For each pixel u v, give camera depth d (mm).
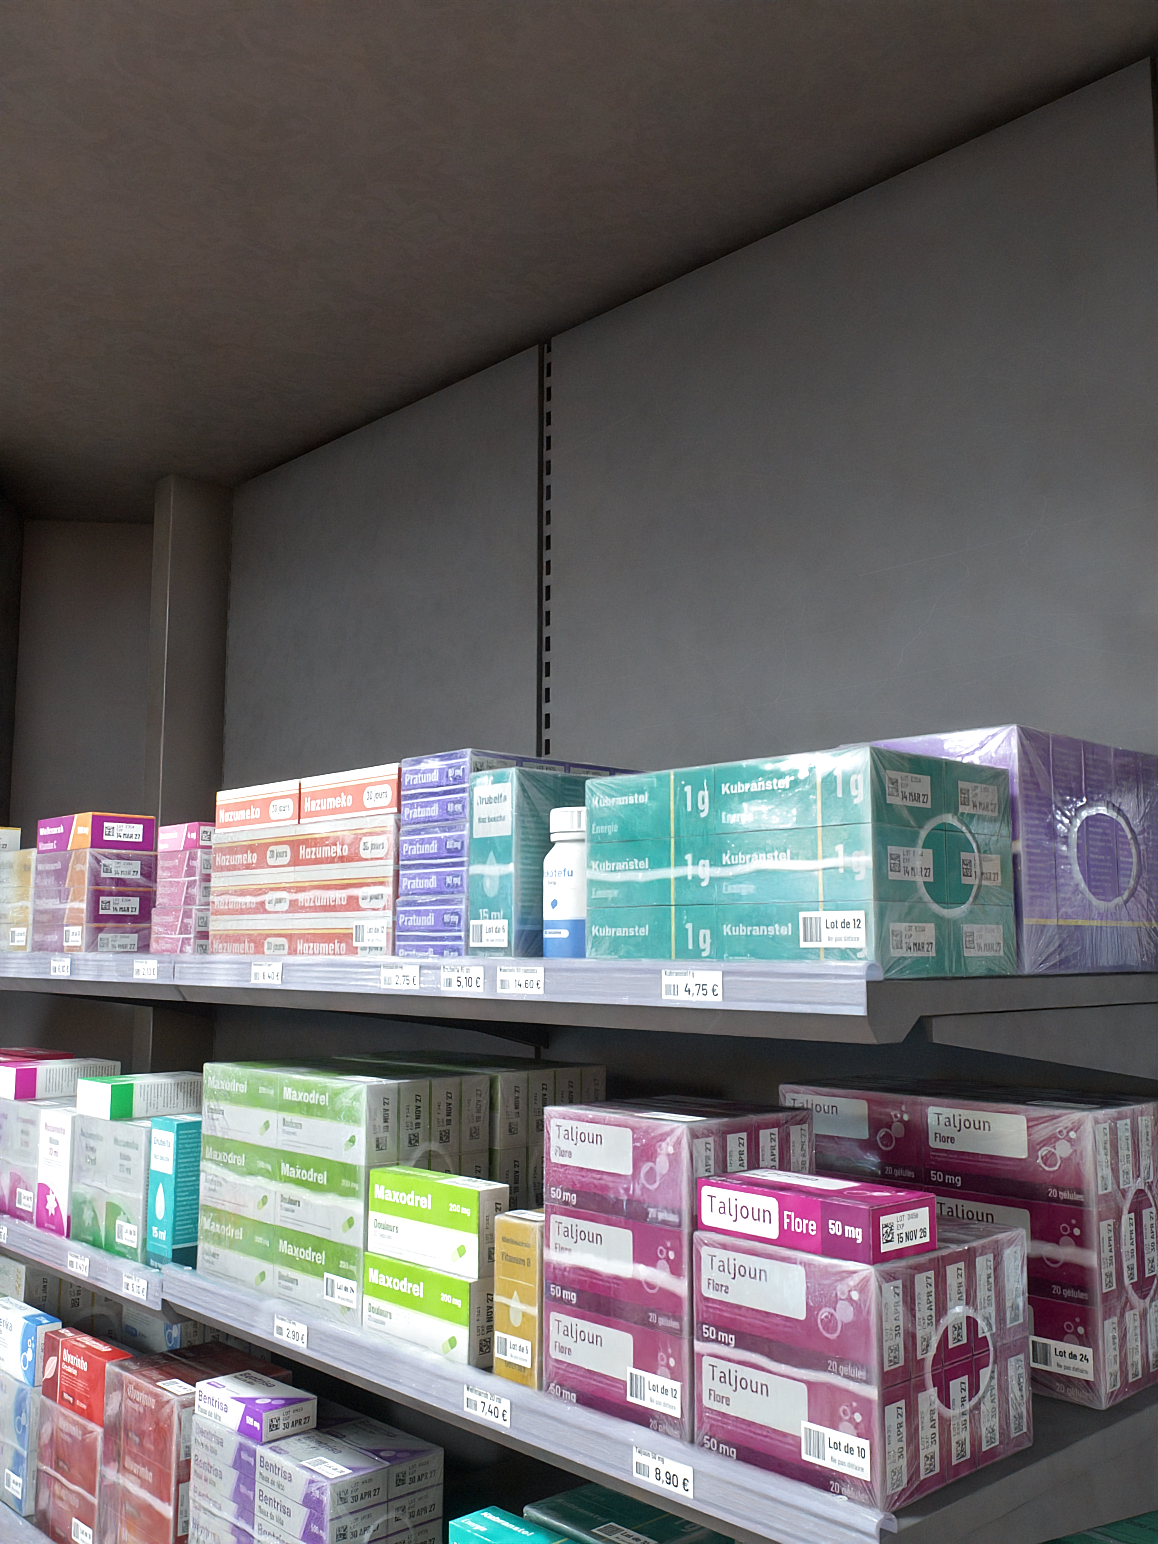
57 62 953
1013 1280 675
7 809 1914
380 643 1530
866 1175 840
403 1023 1440
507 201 1131
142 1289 1034
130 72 964
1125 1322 750
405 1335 830
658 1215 693
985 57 946
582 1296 727
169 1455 1025
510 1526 784
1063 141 969
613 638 1259
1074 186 960
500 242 1197
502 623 1377
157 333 1376
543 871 813
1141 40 928
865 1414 597
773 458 1138
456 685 1423
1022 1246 684
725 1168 702
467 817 837
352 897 915
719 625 1166
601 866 745
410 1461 920
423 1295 821
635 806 730
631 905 726
